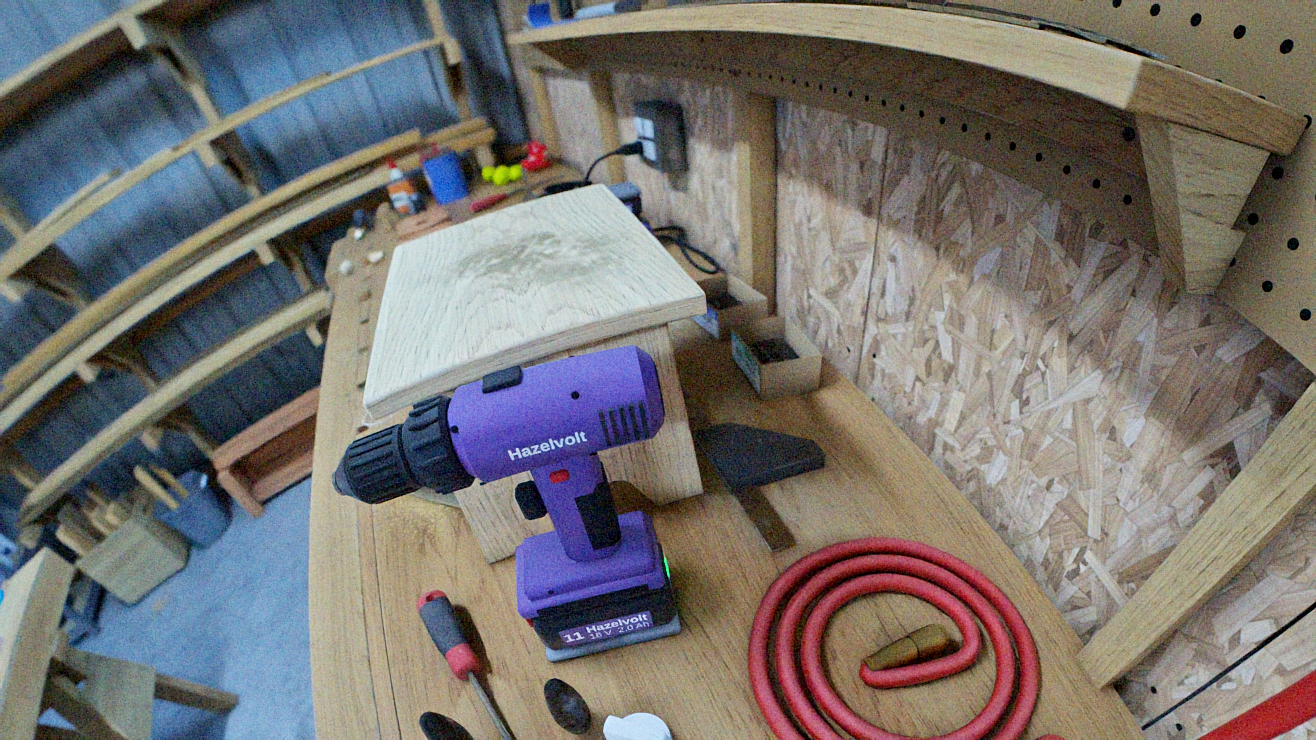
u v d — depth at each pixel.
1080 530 0.423
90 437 1.472
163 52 0.563
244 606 1.729
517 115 1.350
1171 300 0.237
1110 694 0.435
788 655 0.448
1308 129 0.098
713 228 0.723
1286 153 0.110
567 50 0.606
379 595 0.525
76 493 1.604
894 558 0.479
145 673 1.136
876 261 0.469
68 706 0.874
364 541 0.557
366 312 0.827
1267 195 0.131
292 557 1.796
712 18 0.215
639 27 0.280
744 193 0.536
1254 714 0.170
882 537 0.490
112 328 0.994
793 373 0.570
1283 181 0.121
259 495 1.902
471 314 0.334
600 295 0.325
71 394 1.285
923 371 0.508
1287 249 0.139
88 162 0.738
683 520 0.528
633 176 0.864
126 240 1.007
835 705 0.429
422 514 0.563
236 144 0.892
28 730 0.693
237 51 0.735
